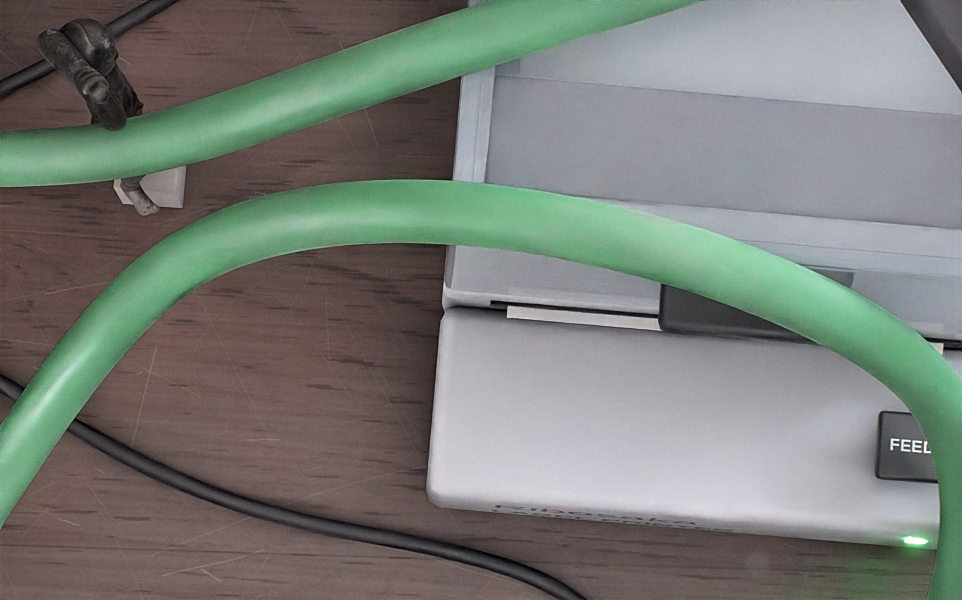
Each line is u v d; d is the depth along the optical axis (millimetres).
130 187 626
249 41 661
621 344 611
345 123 659
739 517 607
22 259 651
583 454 607
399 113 659
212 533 642
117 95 559
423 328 651
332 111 531
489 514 644
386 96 527
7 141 583
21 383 647
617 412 609
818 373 611
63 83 659
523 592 641
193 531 642
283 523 640
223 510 643
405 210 514
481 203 510
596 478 606
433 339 651
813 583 643
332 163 657
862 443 609
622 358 611
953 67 167
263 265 653
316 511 643
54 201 654
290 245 530
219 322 650
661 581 643
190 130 548
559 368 610
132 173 565
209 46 661
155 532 642
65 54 543
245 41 661
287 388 648
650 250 508
